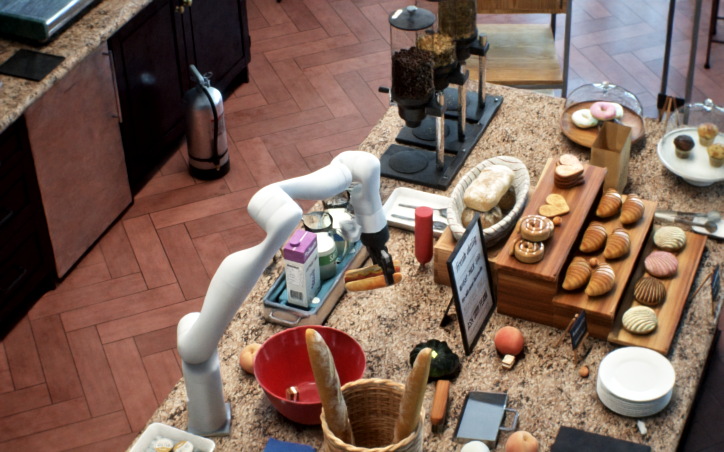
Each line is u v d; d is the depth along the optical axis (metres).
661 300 3.536
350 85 6.320
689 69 5.337
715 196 3.969
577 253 3.589
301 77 6.398
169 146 5.918
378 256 3.219
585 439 3.170
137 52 5.298
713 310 3.521
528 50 5.600
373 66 6.458
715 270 3.494
